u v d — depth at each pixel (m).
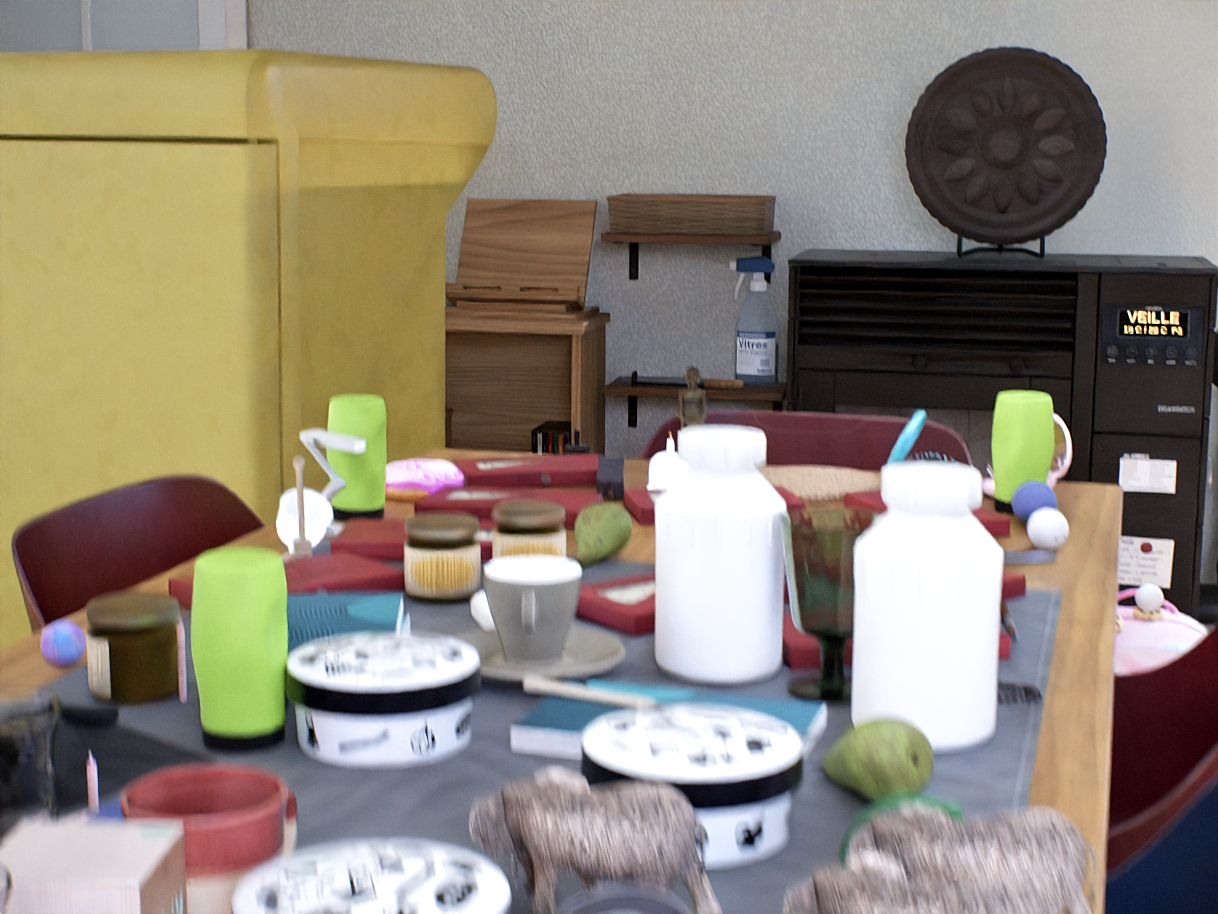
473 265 4.038
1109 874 1.434
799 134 3.943
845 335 3.593
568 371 4.108
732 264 3.958
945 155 3.658
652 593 1.722
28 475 3.097
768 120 3.951
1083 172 3.605
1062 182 3.617
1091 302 3.482
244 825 0.997
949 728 1.346
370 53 4.100
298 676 1.325
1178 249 3.827
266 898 0.936
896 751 1.221
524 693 1.488
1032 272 3.607
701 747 1.158
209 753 1.342
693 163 3.998
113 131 2.916
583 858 1.030
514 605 1.493
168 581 1.766
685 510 1.495
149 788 1.050
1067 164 3.614
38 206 3.009
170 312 2.911
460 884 0.951
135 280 2.935
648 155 4.015
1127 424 3.506
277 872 0.969
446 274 4.150
